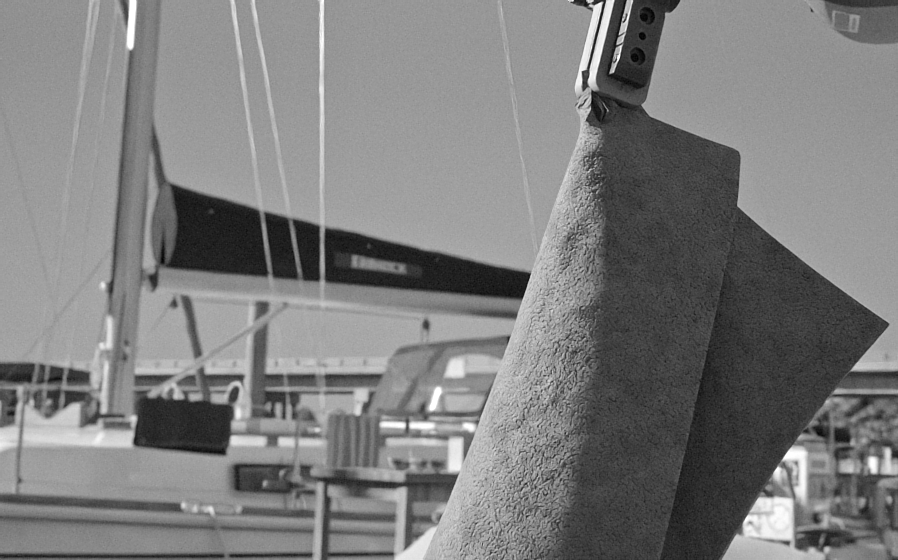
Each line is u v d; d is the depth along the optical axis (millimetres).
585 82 484
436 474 5382
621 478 443
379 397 12187
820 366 451
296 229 9870
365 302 10342
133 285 8916
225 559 7177
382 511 8520
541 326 461
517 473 449
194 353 16269
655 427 447
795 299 462
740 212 477
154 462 7639
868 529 12024
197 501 7132
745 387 456
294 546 7416
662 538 439
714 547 457
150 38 9142
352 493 5549
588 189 468
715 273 464
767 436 449
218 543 7162
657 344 454
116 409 8765
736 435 455
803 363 453
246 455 8003
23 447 7336
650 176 472
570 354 454
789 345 456
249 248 9502
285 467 8120
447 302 10953
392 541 7790
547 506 443
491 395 471
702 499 461
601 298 457
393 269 10486
